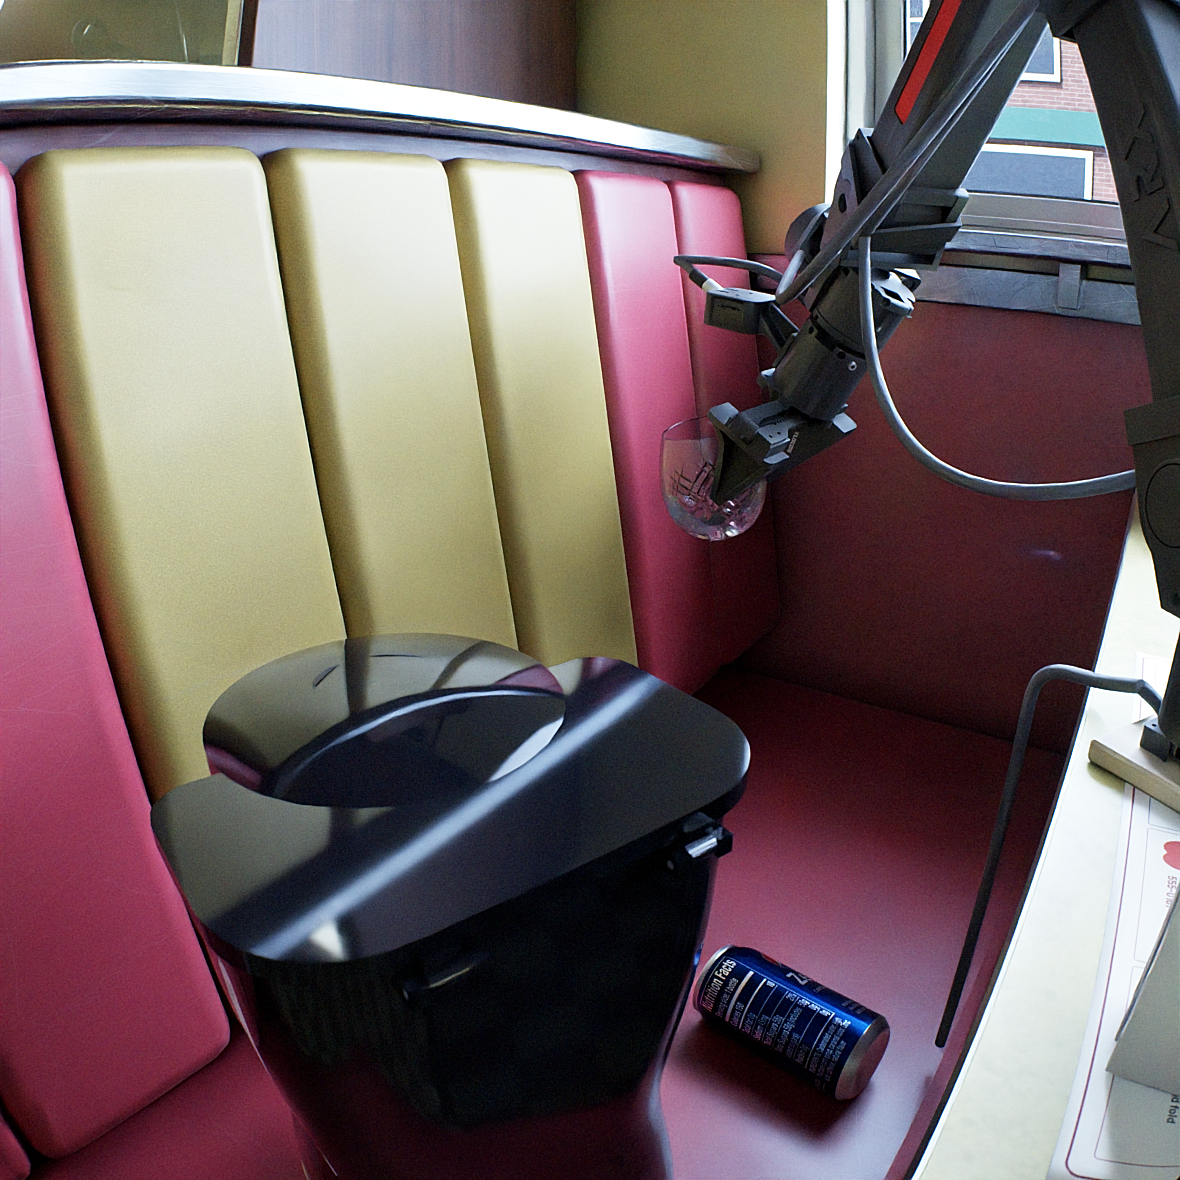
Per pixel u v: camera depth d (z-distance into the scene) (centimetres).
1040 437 85.7
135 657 43.5
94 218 39.4
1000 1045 22.2
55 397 40.0
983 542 92.2
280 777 29.5
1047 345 82.6
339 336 52.6
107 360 40.8
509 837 27.0
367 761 30.0
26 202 37.4
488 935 25.0
